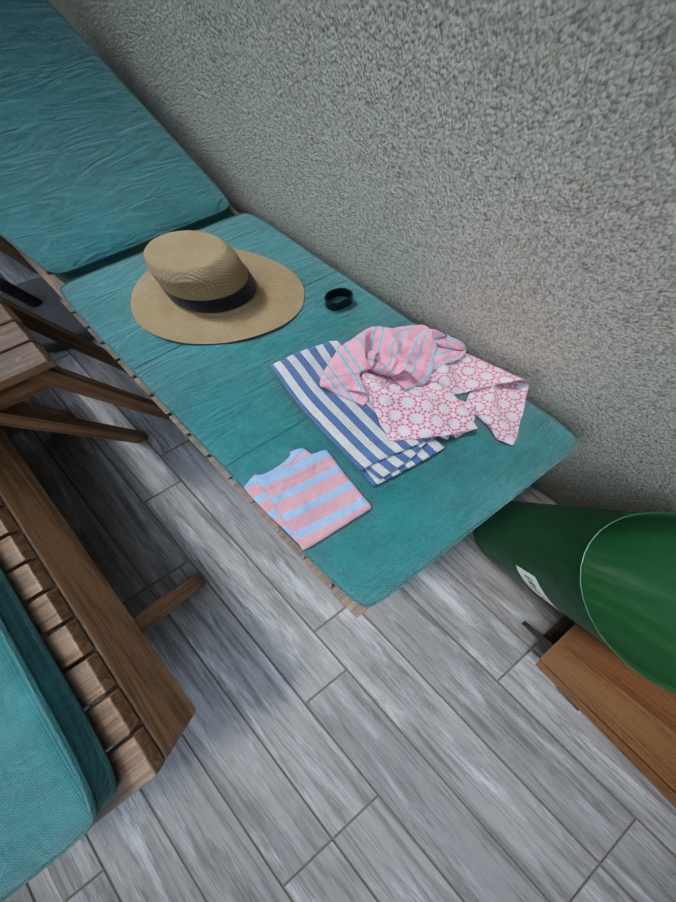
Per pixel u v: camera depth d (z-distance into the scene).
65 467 0.763
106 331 0.484
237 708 0.582
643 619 0.443
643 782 0.541
